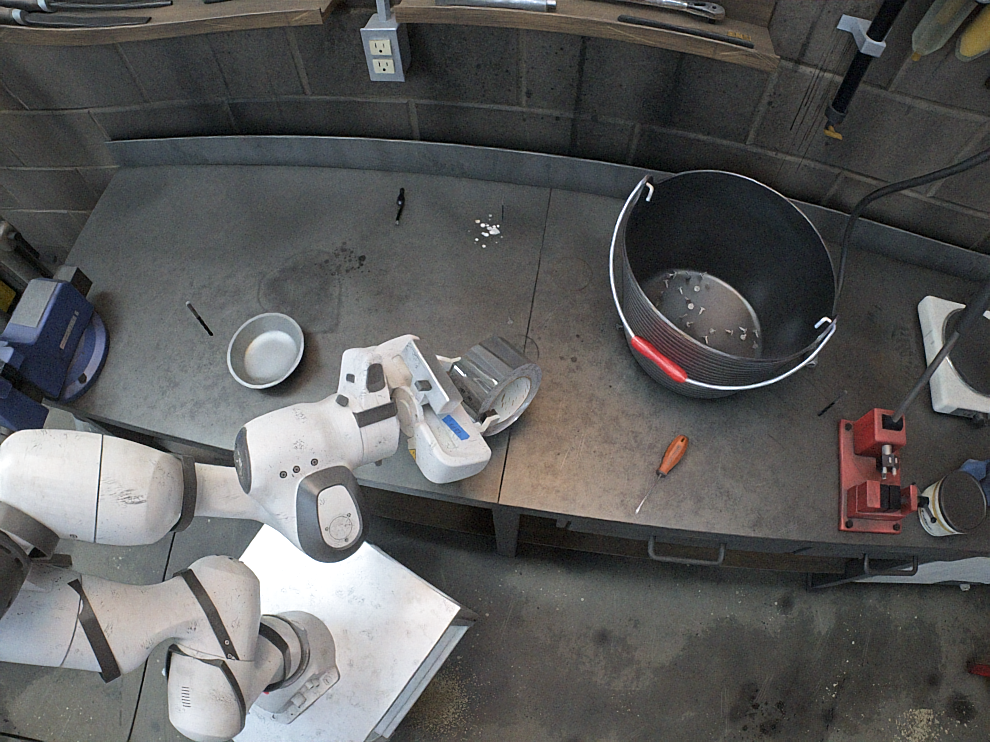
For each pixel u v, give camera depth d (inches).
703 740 56.84
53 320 34.45
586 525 37.95
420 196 44.18
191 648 23.63
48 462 16.81
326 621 38.14
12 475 15.97
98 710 57.63
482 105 39.05
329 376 38.05
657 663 61.30
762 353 37.73
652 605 64.24
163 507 19.85
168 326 39.97
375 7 32.18
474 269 41.25
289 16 28.09
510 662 61.97
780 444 35.51
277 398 37.45
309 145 43.56
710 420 36.34
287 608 38.47
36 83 39.43
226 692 23.23
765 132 35.65
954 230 37.77
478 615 61.57
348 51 35.64
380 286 40.83
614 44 32.24
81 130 44.59
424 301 40.24
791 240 33.78
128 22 29.38
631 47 32.17
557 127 39.73
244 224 43.67
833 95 30.99
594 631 63.24
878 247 41.13
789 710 57.47
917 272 41.20
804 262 33.27
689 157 39.67
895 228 38.71
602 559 66.75
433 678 61.21
